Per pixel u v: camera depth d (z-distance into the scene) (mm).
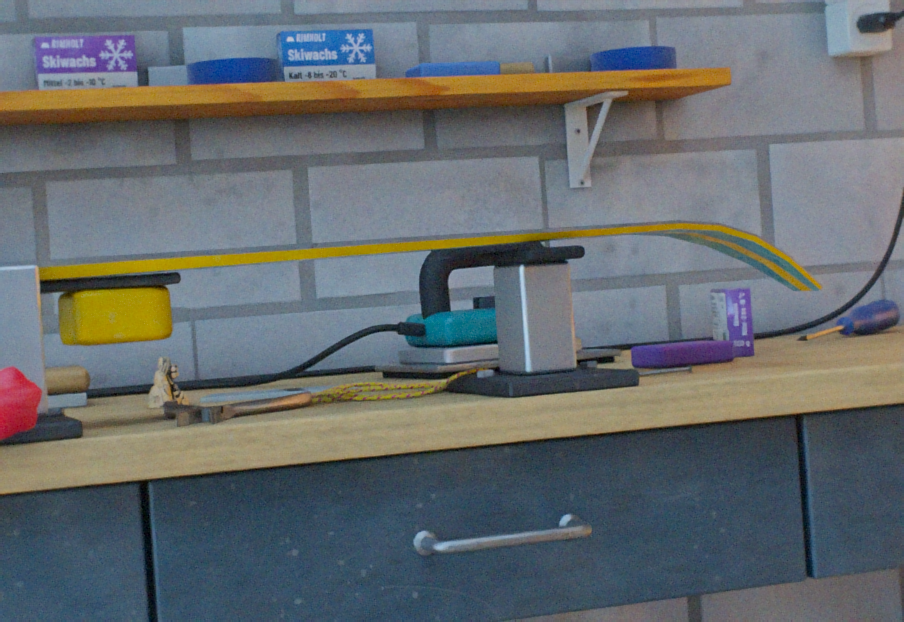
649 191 2003
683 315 2014
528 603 1323
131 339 1248
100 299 1237
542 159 1965
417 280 1918
